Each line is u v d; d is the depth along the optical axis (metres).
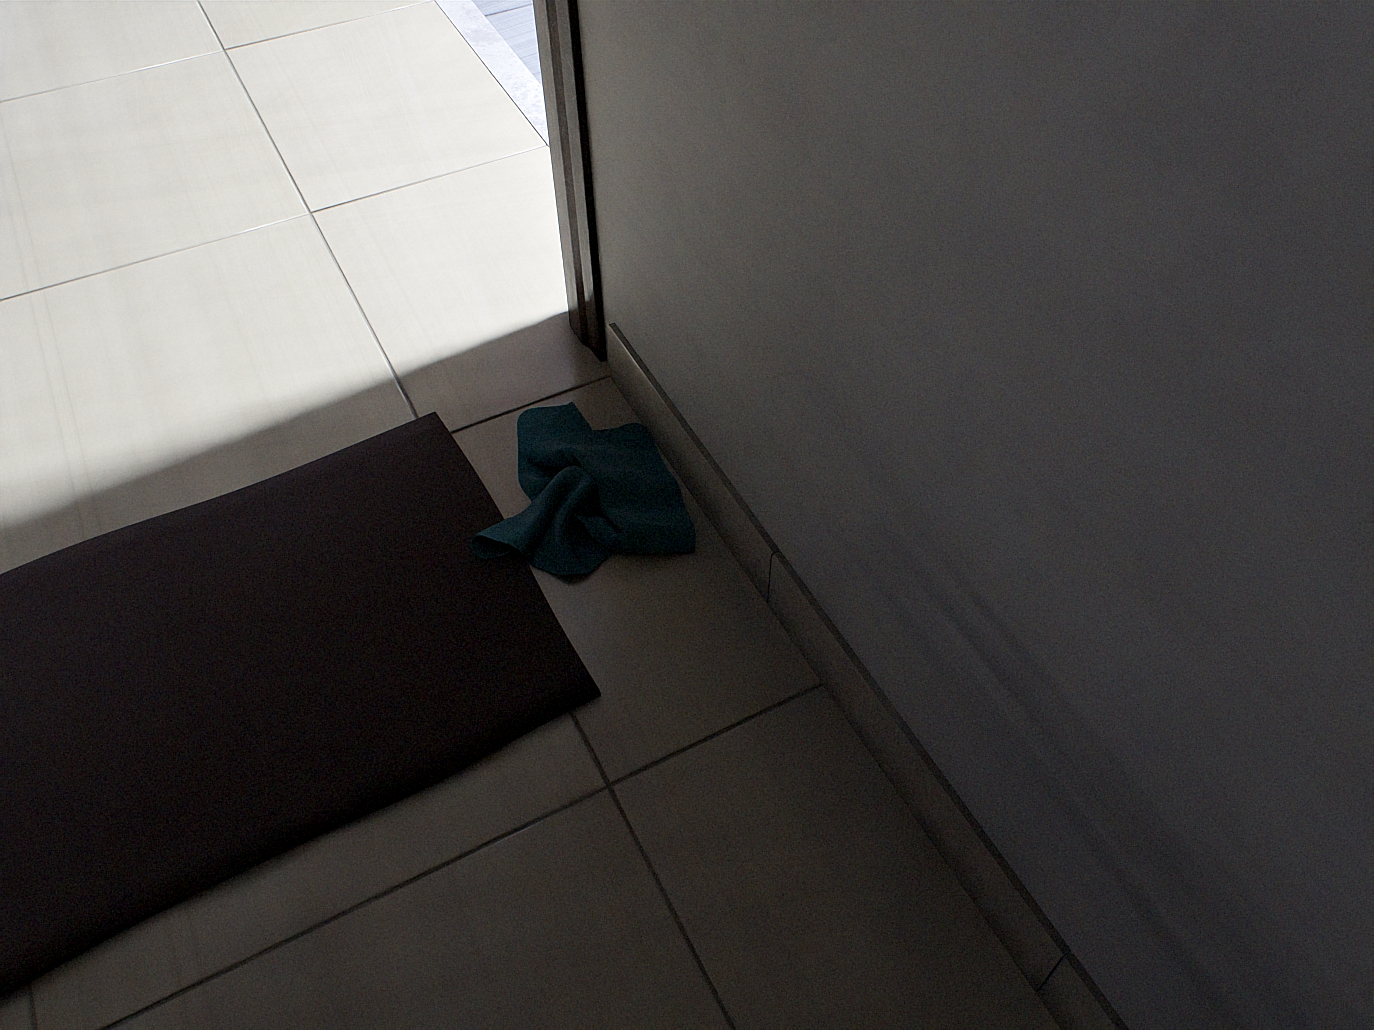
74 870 0.920
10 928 0.892
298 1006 0.863
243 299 1.376
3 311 1.363
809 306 0.802
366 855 0.936
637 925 0.898
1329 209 0.412
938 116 0.593
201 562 1.113
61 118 1.621
